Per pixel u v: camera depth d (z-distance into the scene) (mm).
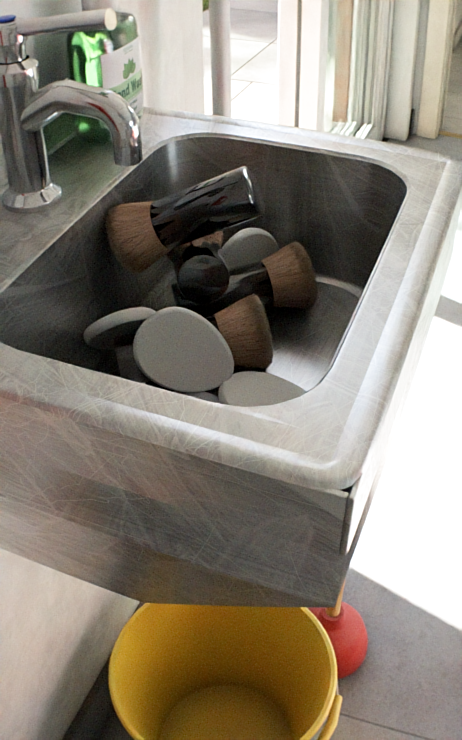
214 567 451
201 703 1174
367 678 1203
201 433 397
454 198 587
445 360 1802
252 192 573
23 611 844
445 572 1356
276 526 401
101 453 420
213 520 422
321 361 632
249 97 3056
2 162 602
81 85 512
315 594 430
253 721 1149
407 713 1151
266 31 3797
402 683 1193
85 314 606
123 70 639
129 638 1011
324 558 407
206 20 3975
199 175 703
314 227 696
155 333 572
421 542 1410
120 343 588
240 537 423
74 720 1050
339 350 450
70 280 578
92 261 603
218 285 593
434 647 1241
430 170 625
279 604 467
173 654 1114
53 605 915
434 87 2632
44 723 959
